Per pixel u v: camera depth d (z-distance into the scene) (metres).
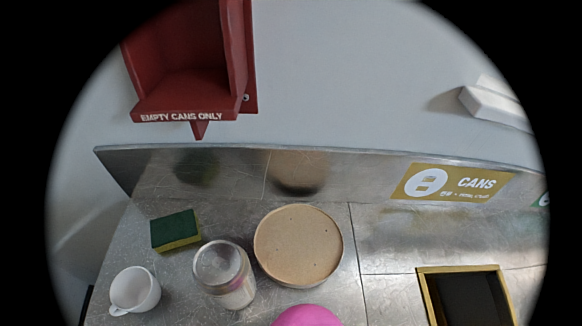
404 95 0.275
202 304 0.328
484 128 0.310
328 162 0.357
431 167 0.365
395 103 0.285
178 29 0.198
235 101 0.199
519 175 0.373
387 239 0.410
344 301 0.345
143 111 0.187
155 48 0.199
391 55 0.233
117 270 0.344
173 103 0.194
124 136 0.317
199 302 0.330
